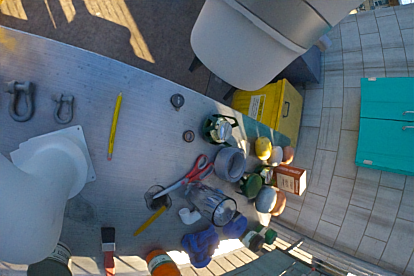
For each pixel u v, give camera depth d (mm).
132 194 385
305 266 600
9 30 168
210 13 86
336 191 1089
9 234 59
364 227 817
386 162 645
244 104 1555
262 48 84
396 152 601
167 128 423
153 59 1203
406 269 461
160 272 346
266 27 64
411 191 601
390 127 649
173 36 1266
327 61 1321
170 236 461
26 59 207
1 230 55
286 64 95
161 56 1237
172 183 448
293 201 1383
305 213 1256
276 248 772
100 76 312
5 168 77
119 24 998
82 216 312
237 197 617
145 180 402
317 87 1396
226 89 1670
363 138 793
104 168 340
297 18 56
